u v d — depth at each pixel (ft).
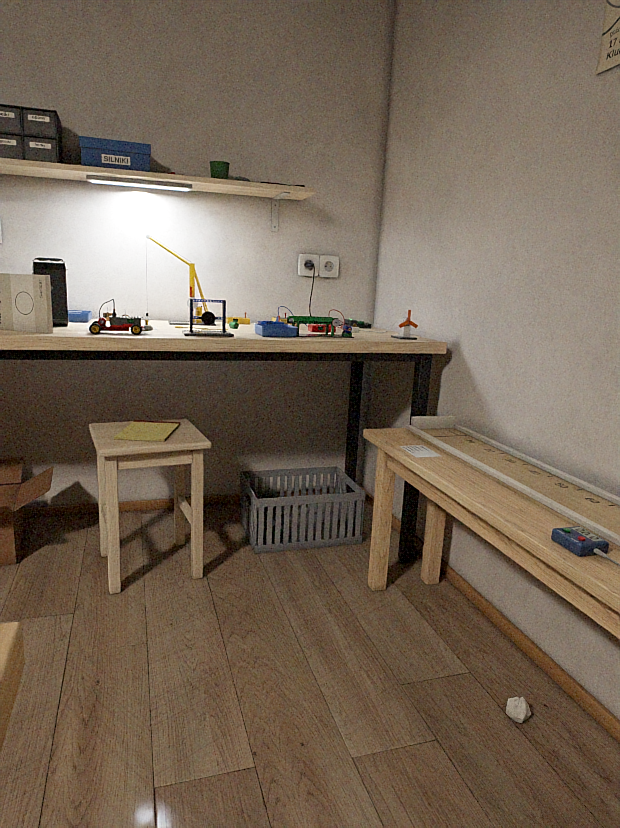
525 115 4.788
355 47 6.998
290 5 6.685
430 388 6.415
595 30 4.057
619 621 2.867
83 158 5.926
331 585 5.846
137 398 7.199
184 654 4.670
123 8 6.218
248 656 4.680
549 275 4.556
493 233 5.244
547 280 4.579
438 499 4.550
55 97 6.223
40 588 5.548
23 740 3.742
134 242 6.780
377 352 5.609
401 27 6.892
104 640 4.802
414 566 6.323
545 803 3.453
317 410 7.939
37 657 4.554
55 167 5.804
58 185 6.421
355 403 7.756
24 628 4.916
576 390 4.307
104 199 6.585
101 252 6.702
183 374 7.297
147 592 5.562
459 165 5.755
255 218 7.116
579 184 4.232
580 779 3.634
